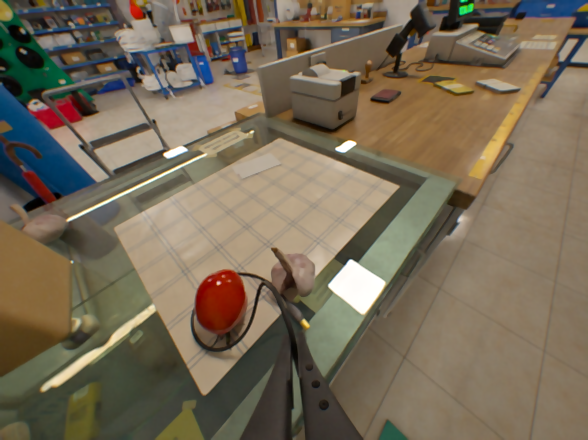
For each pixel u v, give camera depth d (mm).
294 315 234
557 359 927
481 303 1109
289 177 427
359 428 827
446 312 1092
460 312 1087
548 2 3363
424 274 1243
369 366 961
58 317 244
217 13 6410
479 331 1022
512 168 1852
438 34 993
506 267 1233
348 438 71
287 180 421
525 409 828
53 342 235
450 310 1097
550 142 2082
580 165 1808
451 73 911
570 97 2757
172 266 301
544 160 1894
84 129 3332
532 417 812
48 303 243
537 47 1100
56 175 1424
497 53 919
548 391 858
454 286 1181
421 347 996
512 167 1861
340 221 335
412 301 1143
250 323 203
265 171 449
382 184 390
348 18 3494
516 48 999
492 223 1459
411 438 799
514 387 875
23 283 229
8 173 1303
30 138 1284
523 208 1530
